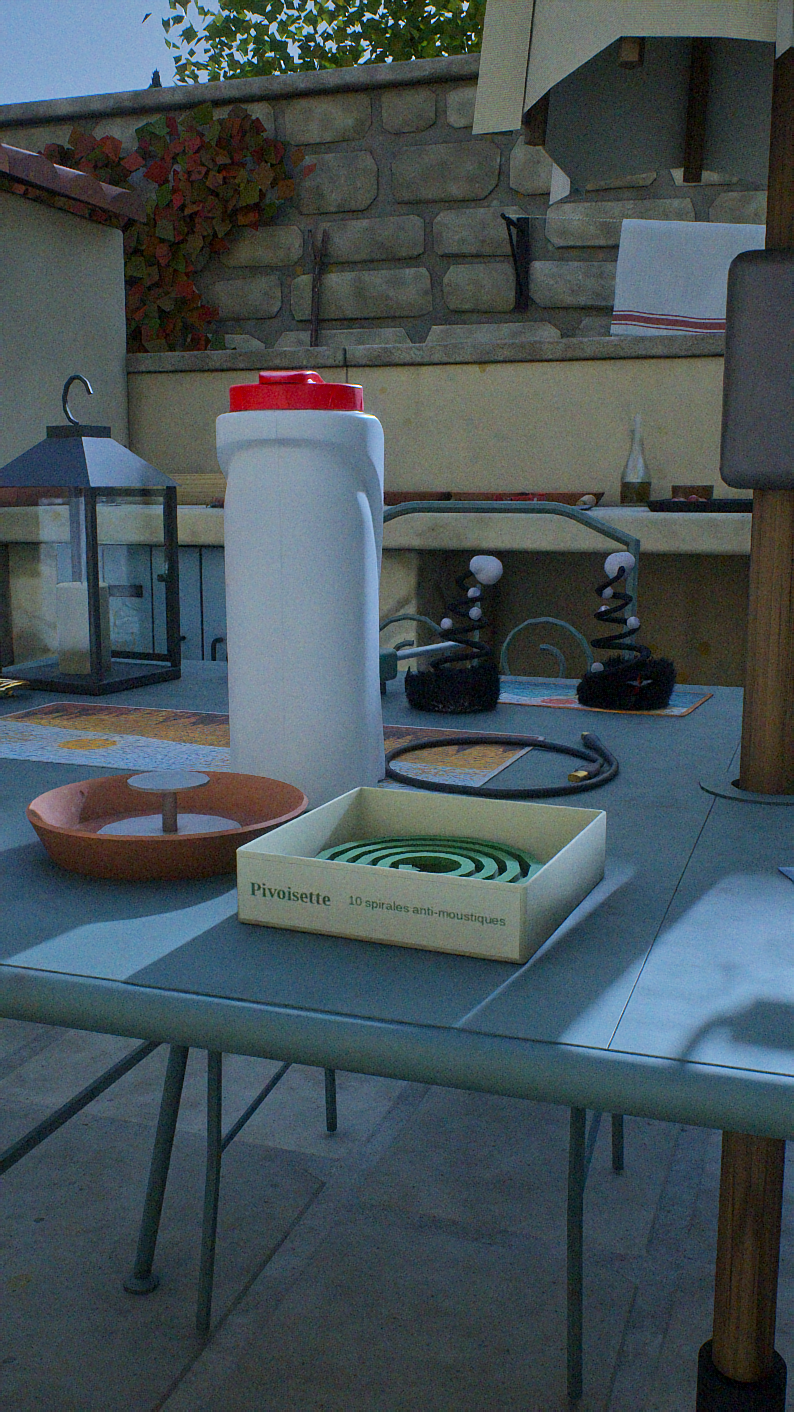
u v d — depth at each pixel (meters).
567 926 0.587
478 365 2.997
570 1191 1.345
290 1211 1.715
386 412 3.087
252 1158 1.856
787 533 0.802
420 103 4.253
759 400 0.782
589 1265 1.597
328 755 0.784
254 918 0.586
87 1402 1.359
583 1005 0.498
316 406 0.751
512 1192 1.761
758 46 0.925
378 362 3.059
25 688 1.198
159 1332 1.471
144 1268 1.539
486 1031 0.475
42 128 4.710
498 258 4.267
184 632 2.679
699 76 0.916
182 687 1.264
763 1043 0.465
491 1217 1.701
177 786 0.693
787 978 0.525
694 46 0.916
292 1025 0.492
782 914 0.603
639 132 0.926
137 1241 1.647
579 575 2.998
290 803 0.732
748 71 0.929
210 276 4.605
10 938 0.571
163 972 0.532
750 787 0.838
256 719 0.784
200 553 2.644
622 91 0.913
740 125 0.938
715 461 2.861
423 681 1.129
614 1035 0.471
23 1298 1.532
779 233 0.780
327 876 0.568
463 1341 1.456
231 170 4.407
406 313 4.384
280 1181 1.788
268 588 0.766
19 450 2.877
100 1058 2.171
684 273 3.807
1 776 0.883
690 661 2.947
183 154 4.469
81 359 3.086
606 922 0.592
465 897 0.544
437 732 1.033
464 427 3.031
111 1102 2.017
